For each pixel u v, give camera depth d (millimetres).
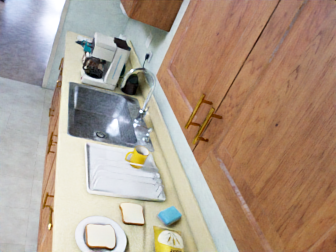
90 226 1152
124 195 1373
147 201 1432
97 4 3211
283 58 667
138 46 2799
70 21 3243
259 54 743
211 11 1010
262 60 728
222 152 806
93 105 2164
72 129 1636
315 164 541
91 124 2060
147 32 2648
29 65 3886
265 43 730
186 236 1351
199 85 980
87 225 1150
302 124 586
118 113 2231
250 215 664
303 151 570
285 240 563
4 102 3051
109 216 1263
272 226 599
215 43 945
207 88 939
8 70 3575
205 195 1380
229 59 856
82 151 1529
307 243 526
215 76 914
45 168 2327
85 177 1389
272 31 716
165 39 2226
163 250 1129
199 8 1099
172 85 1164
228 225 715
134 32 3028
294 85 624
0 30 4375
